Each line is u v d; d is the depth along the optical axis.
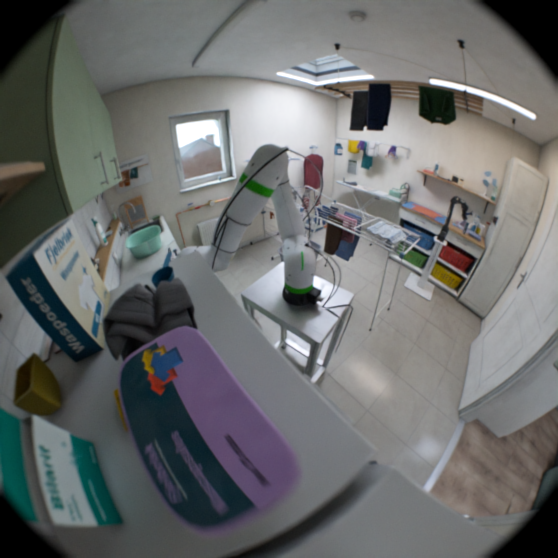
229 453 0.093
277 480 0.079
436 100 0.520
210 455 0.091
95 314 0.276
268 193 0.572
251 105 1.878
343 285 2.298
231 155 2.233
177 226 2.258
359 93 0.987
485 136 0.950
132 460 0.132
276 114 2.143
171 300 0.252
